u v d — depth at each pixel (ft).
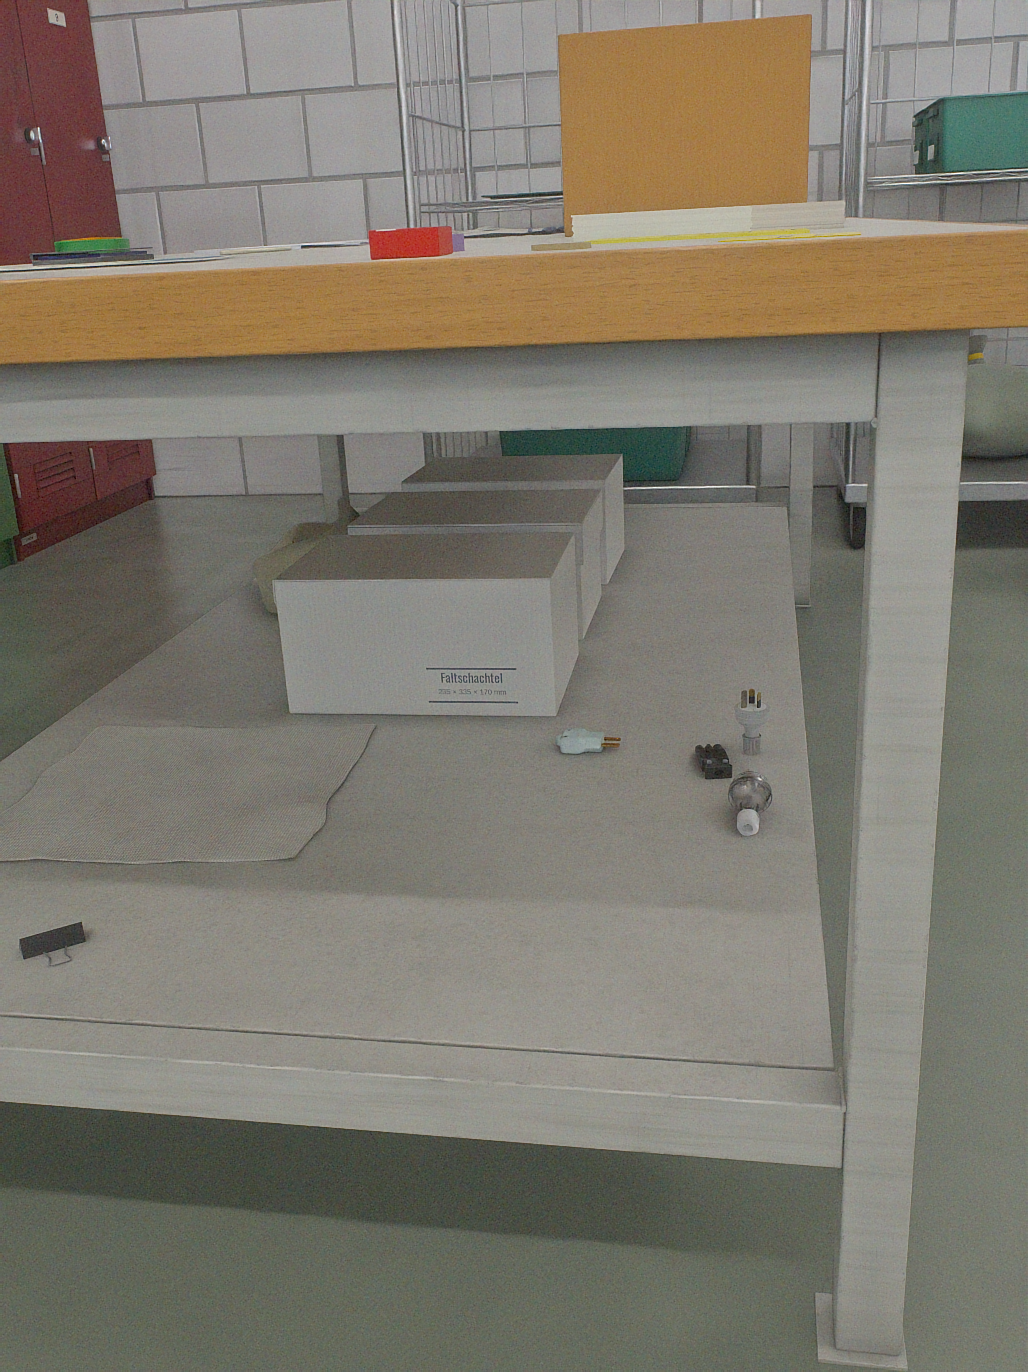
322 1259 3.351
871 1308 2.924
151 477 13.546
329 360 2.402
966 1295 3.134
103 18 12.037
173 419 2.496
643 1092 2.848
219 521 12.291
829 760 6.222
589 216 3.331
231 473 13.348
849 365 2.241
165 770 4.718
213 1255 3.384
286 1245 3.404
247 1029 3.156
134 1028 3.180
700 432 12.355
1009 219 10.876
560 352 2.321
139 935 3.608
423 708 5.124
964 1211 3.396
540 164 11.797
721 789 4.329
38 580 10.446
